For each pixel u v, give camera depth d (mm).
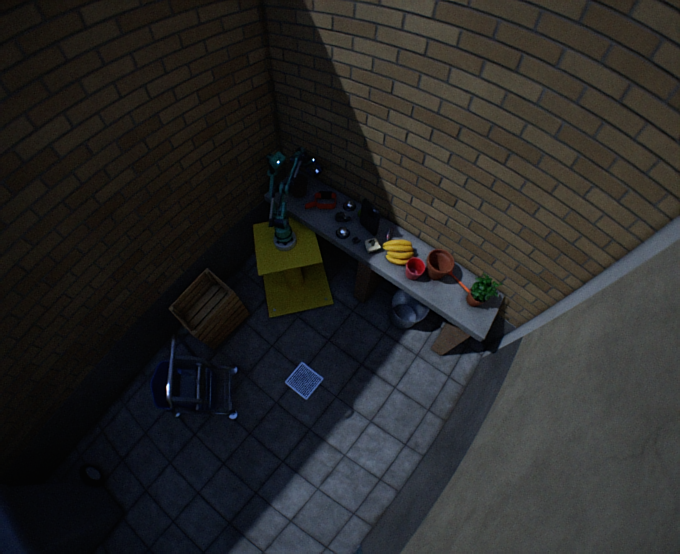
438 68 916
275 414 1824
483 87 868
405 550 975
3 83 490
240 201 1934
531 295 1455
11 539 608
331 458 1699
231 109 1386
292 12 1038
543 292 1378
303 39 1139
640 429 458
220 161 1565
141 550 1234
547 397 933
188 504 1449
